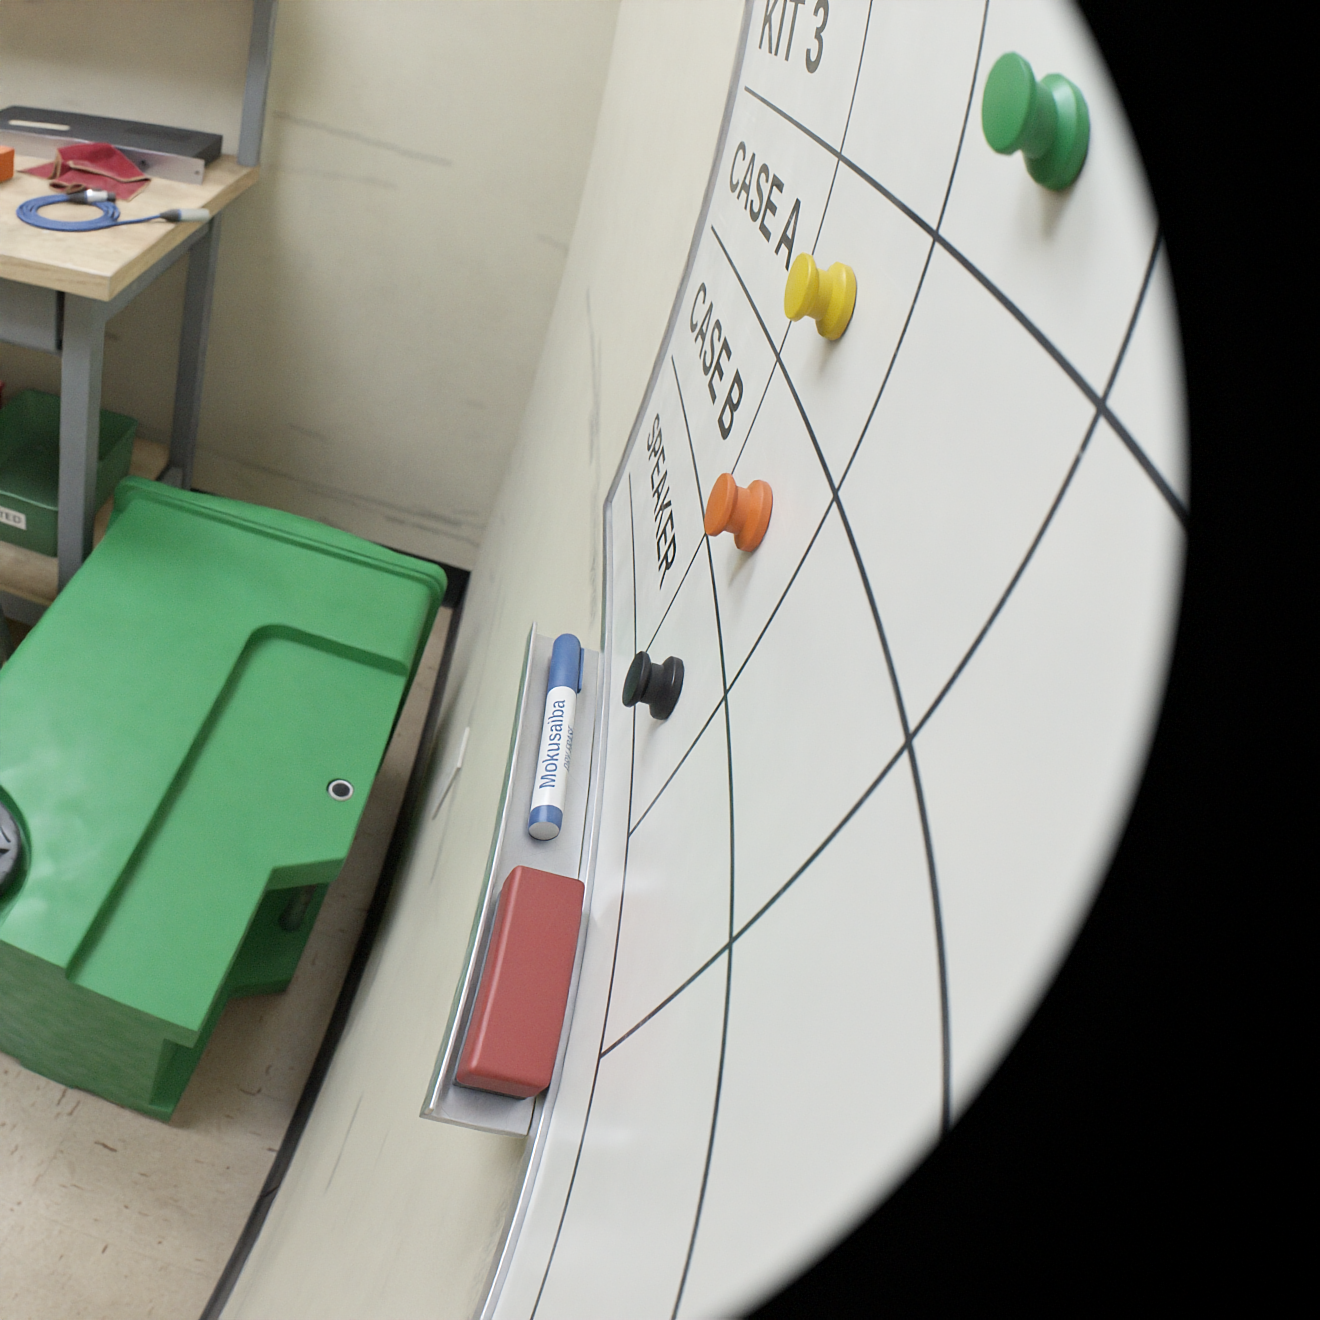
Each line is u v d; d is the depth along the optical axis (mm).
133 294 1412
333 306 1772
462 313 1673
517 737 433
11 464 1903
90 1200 948
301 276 1767
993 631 127
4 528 1685
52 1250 877
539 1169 243
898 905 128
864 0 235
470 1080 277
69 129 1588
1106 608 89
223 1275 854
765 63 377
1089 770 81
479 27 1389
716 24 547
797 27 321
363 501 1968
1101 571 93
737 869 219
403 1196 418
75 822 971
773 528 283
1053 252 120
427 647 1899
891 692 166
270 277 1793
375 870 1442
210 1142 1035
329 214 1680
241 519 1404
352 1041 964
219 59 1602
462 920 670
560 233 1517
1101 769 78
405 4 1419
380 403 1837
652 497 488
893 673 168
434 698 1769
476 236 1587
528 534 1141
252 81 1524
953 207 172
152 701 1122
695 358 458
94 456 1426
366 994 1041
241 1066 1141
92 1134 1037
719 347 411
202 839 993
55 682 1138
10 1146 1009
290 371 1882
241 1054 1158
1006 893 93
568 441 999
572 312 1270
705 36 585
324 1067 1076
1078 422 108
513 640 984
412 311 1712
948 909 109
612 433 733
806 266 250
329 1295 422
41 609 1620
